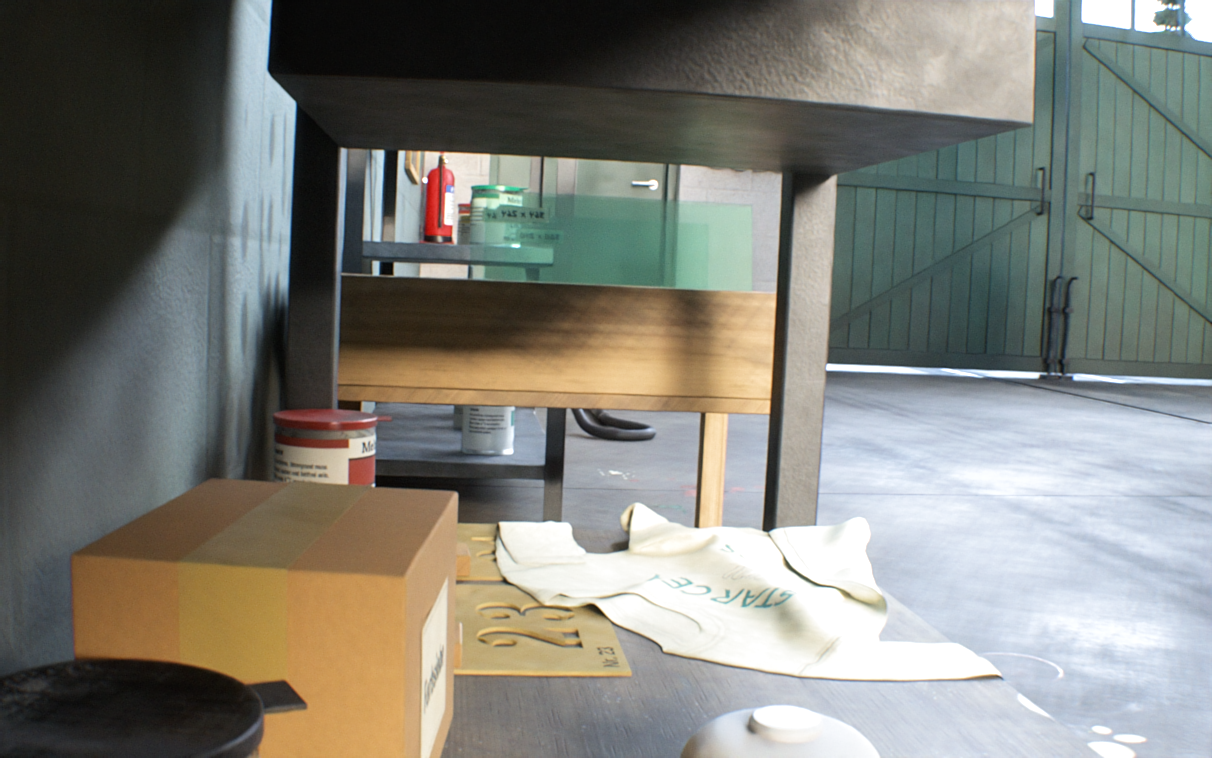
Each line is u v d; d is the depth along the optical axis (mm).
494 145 1108
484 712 700
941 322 6927
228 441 1197
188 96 949
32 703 358
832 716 714
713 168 6393
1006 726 698
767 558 1108
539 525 1177
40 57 599
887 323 6889
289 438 1105
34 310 618
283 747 485
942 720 709
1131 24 6905
